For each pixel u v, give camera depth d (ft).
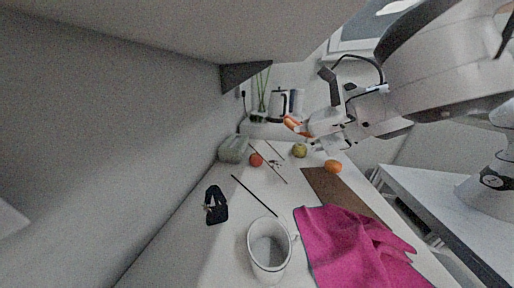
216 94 1.850
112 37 0.687
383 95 0.822
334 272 0.757
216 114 1.894
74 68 0.569
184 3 0.433
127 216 0.822
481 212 1.325
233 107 2.572
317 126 0.903
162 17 0.516
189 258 0.876
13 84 0.442
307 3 0.461
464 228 1.193
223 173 1.692
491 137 2.060
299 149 1.871
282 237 0.846
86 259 0.651
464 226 1.209
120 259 0.801
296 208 1.181
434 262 0.811
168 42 0.816
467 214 1.311
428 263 0.808
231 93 2.413
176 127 1.166
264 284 0.742
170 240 0.982
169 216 1.161
